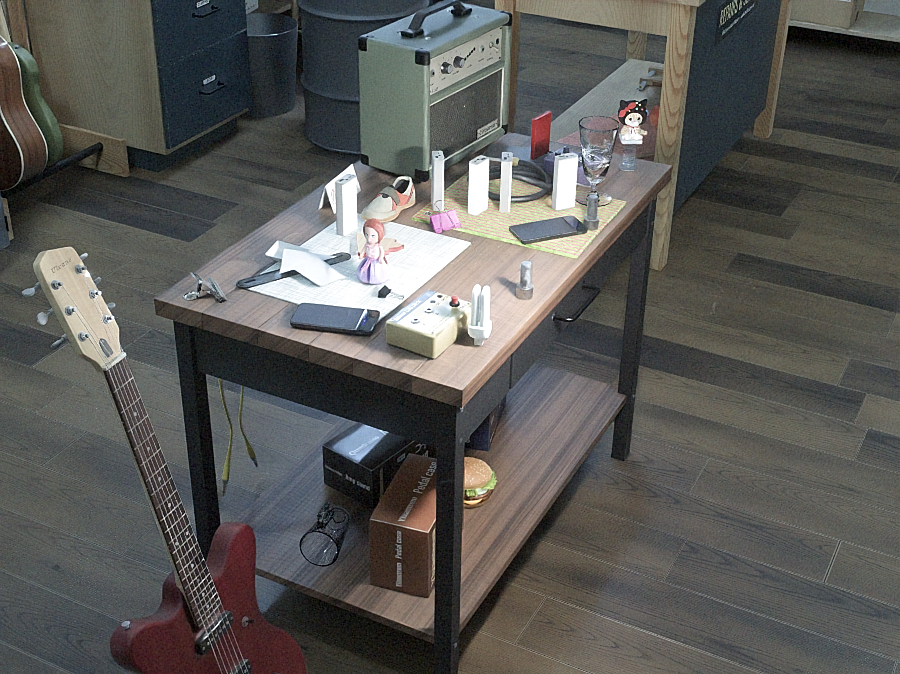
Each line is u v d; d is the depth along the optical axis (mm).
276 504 2624
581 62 5626
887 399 3343
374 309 2174
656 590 2698
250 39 4813
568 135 4289
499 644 2554
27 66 4046
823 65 5645
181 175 4505
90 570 2722
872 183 4545
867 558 2797
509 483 2697
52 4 4382
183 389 2303
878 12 5952
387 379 2031
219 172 4533
